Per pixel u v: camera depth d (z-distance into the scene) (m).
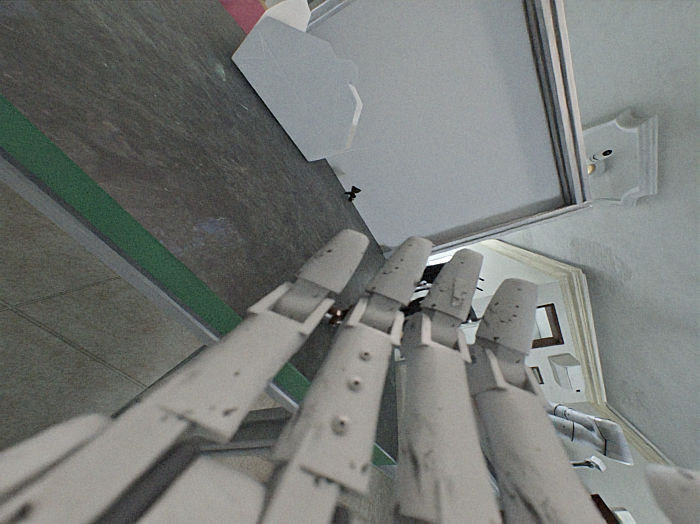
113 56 0.119
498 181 0.600
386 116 0.554
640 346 1.966
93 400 0.441
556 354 2.830
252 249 0.144
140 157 0.104
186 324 0.132
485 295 2.507
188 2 0.258
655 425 2.346
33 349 0.409
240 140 0.204
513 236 3.184
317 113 0.338
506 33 0.461
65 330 0.453
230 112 0.215
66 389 0.419
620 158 1.333
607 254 1.788
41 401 0.390
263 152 0.239
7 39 0.079
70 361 0.439
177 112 0.144
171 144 0.125
